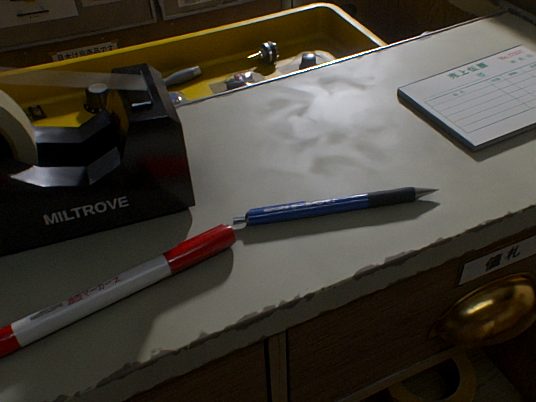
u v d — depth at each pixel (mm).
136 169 347
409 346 436
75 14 1784
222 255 353
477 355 781
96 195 349
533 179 396
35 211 342
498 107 450
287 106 473
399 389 692
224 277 340
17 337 302
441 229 364
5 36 1742
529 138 430
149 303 328
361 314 377
